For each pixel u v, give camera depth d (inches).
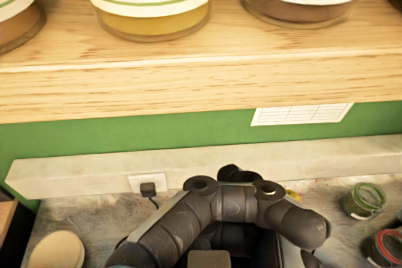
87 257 24.47
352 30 5.87
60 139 21.42
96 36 5.70
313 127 23.02
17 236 28.85
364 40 5.59
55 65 4.53
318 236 4.94
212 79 5.03
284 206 5.46
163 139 22.61
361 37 5.67
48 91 4.93
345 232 25.96
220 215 5.91
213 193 5.89
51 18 6.24
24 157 23.03
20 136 20.68
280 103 5.75
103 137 21.68
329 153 23.21
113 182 23.08
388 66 5.13
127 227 26.28
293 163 23.02
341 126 23.25
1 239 26.08
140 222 26.61
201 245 6.08
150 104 5.44
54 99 5.10
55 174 21.82
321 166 23.92
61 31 5.84
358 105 21.08
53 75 4.64
